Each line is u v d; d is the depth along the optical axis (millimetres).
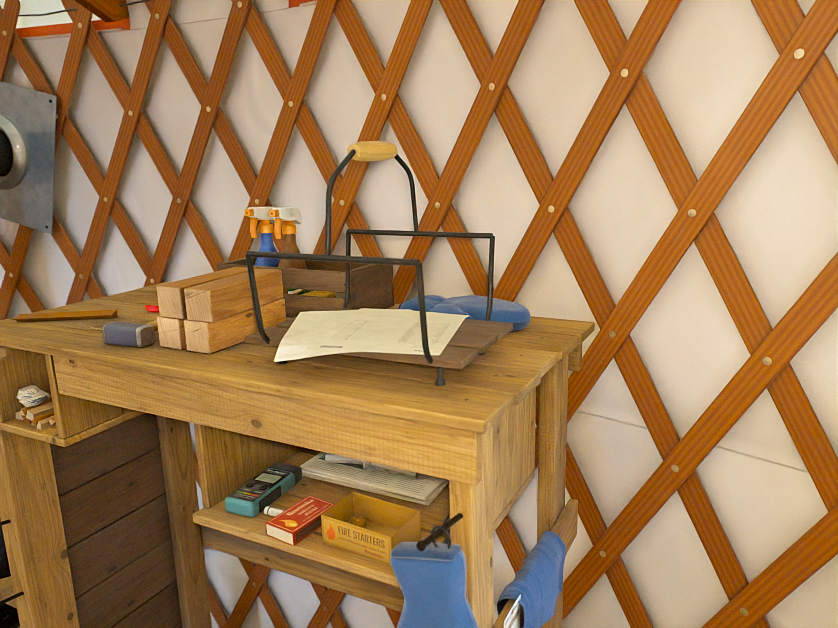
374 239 1820
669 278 1366
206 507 1257
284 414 1076
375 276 1486
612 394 1504
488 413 921
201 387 1154
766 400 1283
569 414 1537
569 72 1415
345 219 1813
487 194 1598
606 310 1438
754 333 1247
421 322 959
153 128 2105
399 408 955
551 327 1344
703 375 1358
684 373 1383
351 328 1171
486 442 1004
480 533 1015
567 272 1512
